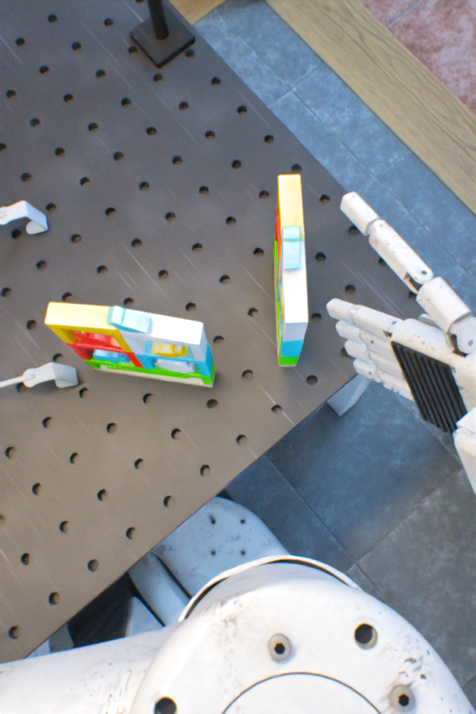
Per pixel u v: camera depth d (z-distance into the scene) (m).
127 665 0.241
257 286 0.827
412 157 1.670
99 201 0.860
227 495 1.354
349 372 0.800
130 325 0.603
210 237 0.844
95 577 0.759
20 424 0.801
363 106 1.706
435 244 1.619
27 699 0.241
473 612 1.436
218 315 0.821
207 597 0.295
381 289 0.821
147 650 0.253
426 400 0.495
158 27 0.872
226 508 1.132
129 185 0.863
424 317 0.490
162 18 0.860
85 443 0.793
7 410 0.805
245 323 0.818
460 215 1.633
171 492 0.777
